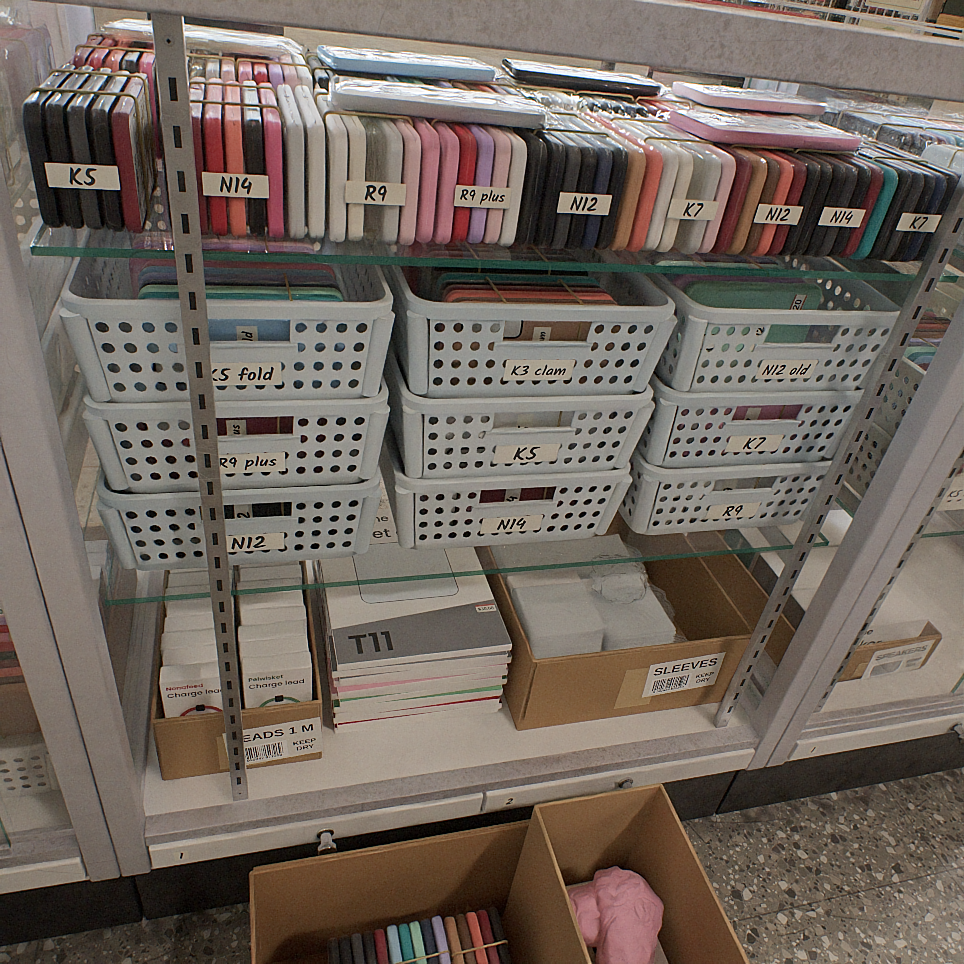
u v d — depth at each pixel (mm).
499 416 686
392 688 882
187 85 435
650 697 967
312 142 496
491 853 886
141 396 577
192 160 458
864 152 668
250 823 814
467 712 946
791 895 1061
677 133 637
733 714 1010
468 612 932
